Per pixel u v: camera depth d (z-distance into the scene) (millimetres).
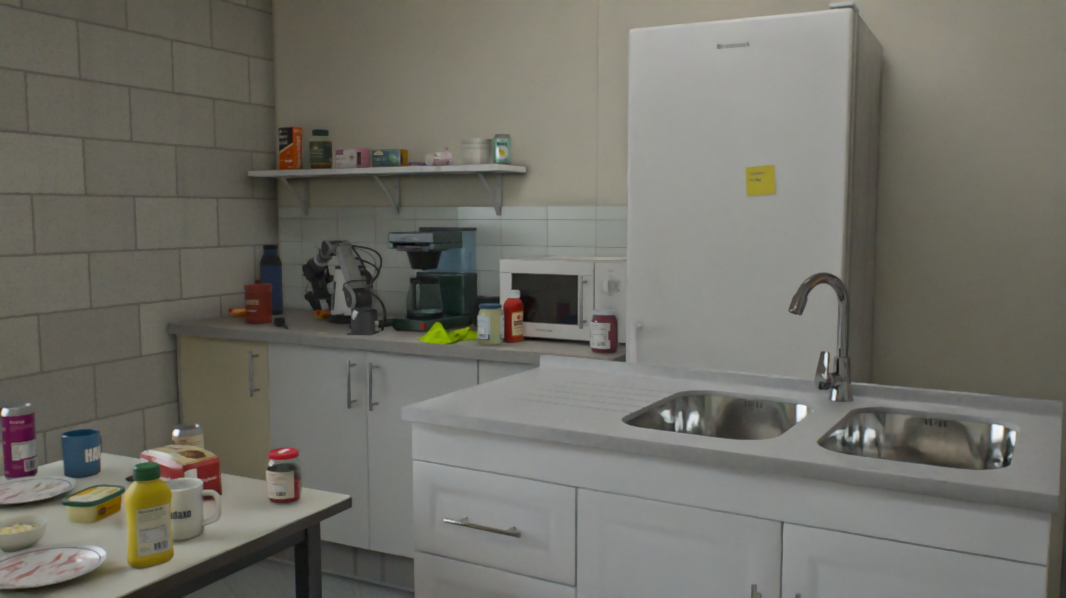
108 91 3259
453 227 3417
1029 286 2736
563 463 1748
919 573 1438
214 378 3488
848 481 1460
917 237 2865
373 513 3195
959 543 1405
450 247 3288
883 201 2901
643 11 3204
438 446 1896
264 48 3930
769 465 1522
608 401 1966
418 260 3265
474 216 3580
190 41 3575
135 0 3343
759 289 2432
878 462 1485
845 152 2305
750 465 1539
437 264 3305
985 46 2734
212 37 3672
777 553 1551
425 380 3046
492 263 3562
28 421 2020
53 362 3115
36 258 3044
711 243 2481
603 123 3309
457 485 1879
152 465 1540
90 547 1583
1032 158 2704
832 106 2309
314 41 3868
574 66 3341
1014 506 1342
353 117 3811
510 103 3473
